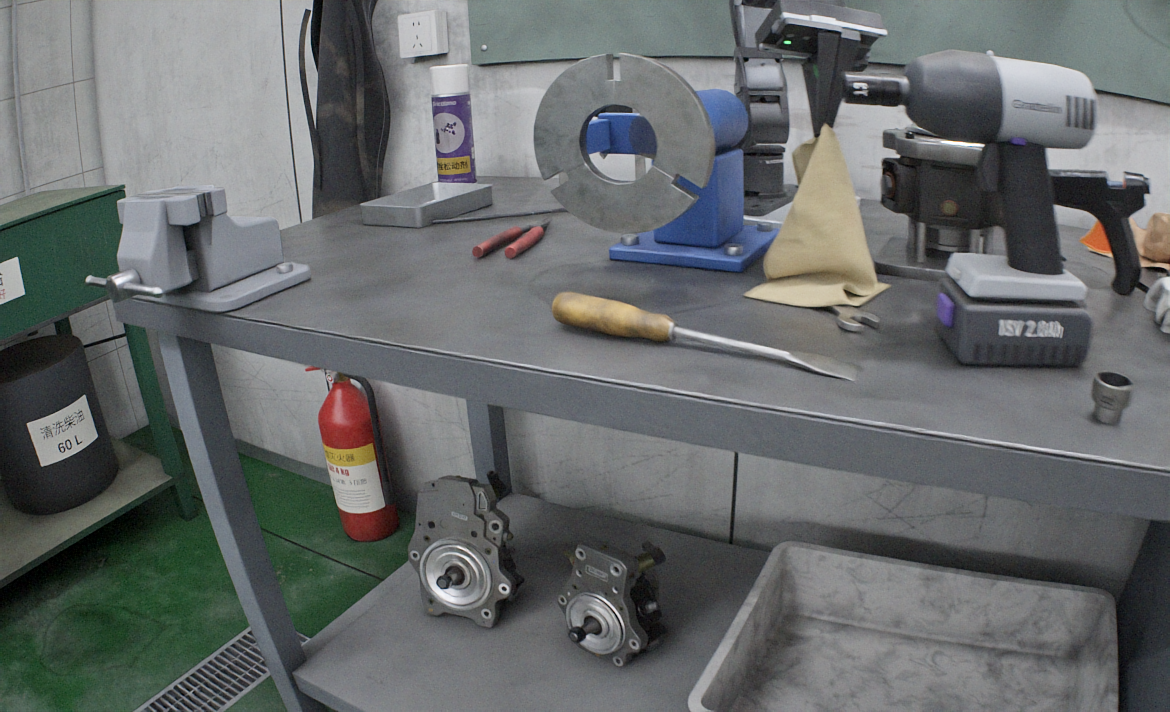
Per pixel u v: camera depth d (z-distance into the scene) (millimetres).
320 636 1204
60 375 1560
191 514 1844
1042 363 512
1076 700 868
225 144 1738
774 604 1144
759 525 1417
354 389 1673
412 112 1443
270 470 2089
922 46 963
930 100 465
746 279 737
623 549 1396
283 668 1086
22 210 1420
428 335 637
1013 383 493
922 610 1084
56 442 1564
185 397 908
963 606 1050
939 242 733
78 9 1820
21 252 1321
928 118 476
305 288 789
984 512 1187
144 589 1560
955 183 683
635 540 1420
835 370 525
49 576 1569
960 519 1214
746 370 541
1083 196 659
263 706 1250
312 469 2024
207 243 737
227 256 763
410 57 1397
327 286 790
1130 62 807
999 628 1028
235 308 733
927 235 749
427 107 1422
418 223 1012
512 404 590
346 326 669
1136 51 795
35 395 1505
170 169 1886
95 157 2033
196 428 922
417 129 1452
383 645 1167
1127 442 400
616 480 1537
